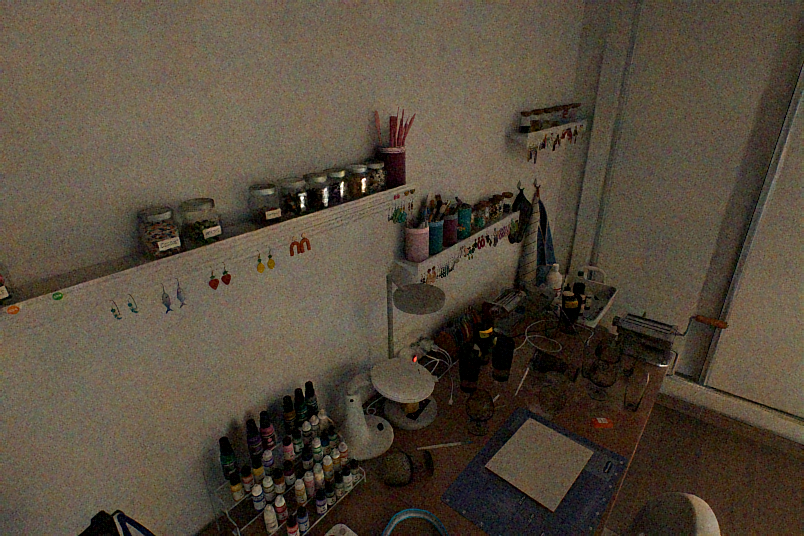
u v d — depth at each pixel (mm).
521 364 1616
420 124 1323
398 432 1317
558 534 1018
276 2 868
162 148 770
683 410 2393
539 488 1122
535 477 1152
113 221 738
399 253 1401
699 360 2324
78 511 813
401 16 1147
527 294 1883
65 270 700
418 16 1198
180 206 820
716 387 2279
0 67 586
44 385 719
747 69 1830
